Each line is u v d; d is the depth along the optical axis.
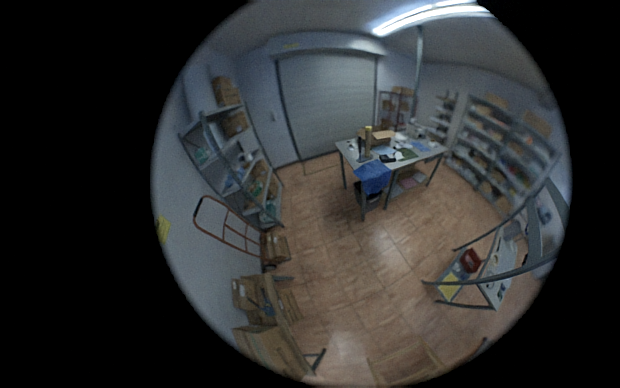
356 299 0.741
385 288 0.826
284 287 0.722
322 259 1.062
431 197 1.729
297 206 1.594
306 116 1.873
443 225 1.327
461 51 0.602
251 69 0.707
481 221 1.236
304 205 1.616
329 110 2.014
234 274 0.357
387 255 1.113
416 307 0.604
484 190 1.560
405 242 1.217
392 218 1.482
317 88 1.594
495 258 0.289
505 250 0.284
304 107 1.731
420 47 0.724
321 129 2.221
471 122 1.442
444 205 1.587
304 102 1.665
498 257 0.271
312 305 0.637
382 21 0.521
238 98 0.596
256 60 0.645
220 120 0.566
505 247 0.298
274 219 1.131
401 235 1.291
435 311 0.503
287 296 0.585
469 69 0.955
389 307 0.654
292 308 0.499
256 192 1.012
